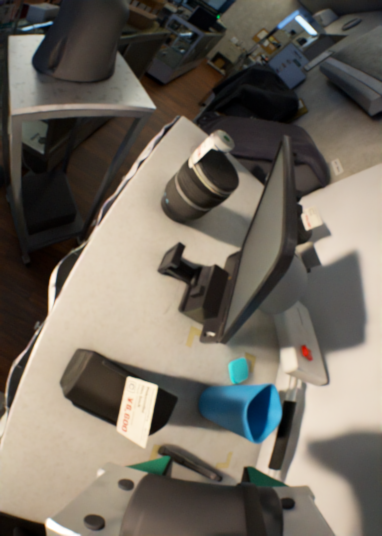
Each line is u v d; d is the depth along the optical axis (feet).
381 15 1.624
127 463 0.695
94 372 0.499
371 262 1.130
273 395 0.802
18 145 1.238
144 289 0.957
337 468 0.695
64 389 0.492
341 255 1.345
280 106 2.645
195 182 0.876
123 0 0.801
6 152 2.354
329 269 1.380
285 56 3.850
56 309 0.734
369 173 1.381
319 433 0.887
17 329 3.221
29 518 0.395
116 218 0.966
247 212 1.562
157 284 0.999
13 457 0.479
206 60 11.954
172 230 1.127
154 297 0.974
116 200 0.995
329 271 1.373
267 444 1.065
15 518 0.355
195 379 0.976
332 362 1.062
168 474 0.298
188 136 1.442
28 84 1.000
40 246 3.229
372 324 0.970
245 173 1.727
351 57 1.804
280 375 1.283
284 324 0.957
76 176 4.560
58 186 3.242
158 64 6.584
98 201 2.887
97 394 0.488
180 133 1.402
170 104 7.387
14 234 3.538
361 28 2.314
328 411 0.923
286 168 0.435
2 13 0.814
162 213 1.120
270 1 6.788
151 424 0.544
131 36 2.484
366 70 1.439
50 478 0.520
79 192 4.523
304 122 2.853
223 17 8.840
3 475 0.427
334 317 1.192
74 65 1.104
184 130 1.439
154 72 6.932
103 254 0.892
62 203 3.228
